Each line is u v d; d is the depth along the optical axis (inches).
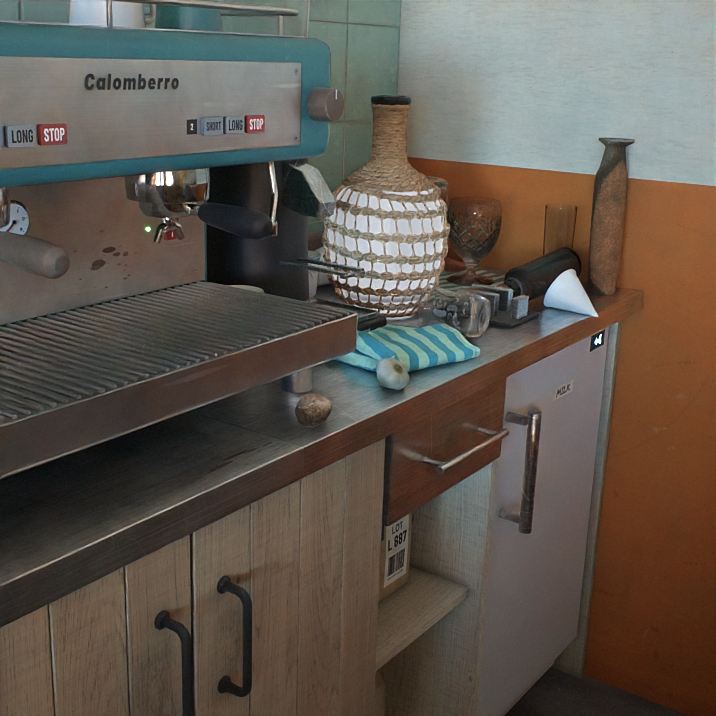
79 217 50.34
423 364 57.35
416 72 87.88
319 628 51.54
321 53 49.87
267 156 48.17
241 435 47.05
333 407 51.18
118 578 39.02
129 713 41.10
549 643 83.03
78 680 38.29
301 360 49.22
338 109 49.85
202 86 43.58
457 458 57.04
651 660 86.18
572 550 83.37
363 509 52.88
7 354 43.55
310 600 50.37
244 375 45.91
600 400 82.17
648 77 76.24
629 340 81.43
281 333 48.04
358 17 82.72
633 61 76.66
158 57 41.37
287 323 50.01
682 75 74.75
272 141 47.96
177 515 39.82
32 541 36.36
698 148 75.15
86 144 39.13
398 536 67.52
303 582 49.56
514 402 68.62
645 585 85.06
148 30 41.53
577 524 83.19
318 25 78.77
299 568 49.12
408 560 69.26
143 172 42.28
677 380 79.76
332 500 50.31
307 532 49.03
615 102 78.12
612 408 83.52
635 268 79.90
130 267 53.70
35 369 41.60
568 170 81.51
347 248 66.96
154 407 41.58
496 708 76.25
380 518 54.49
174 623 40.93
